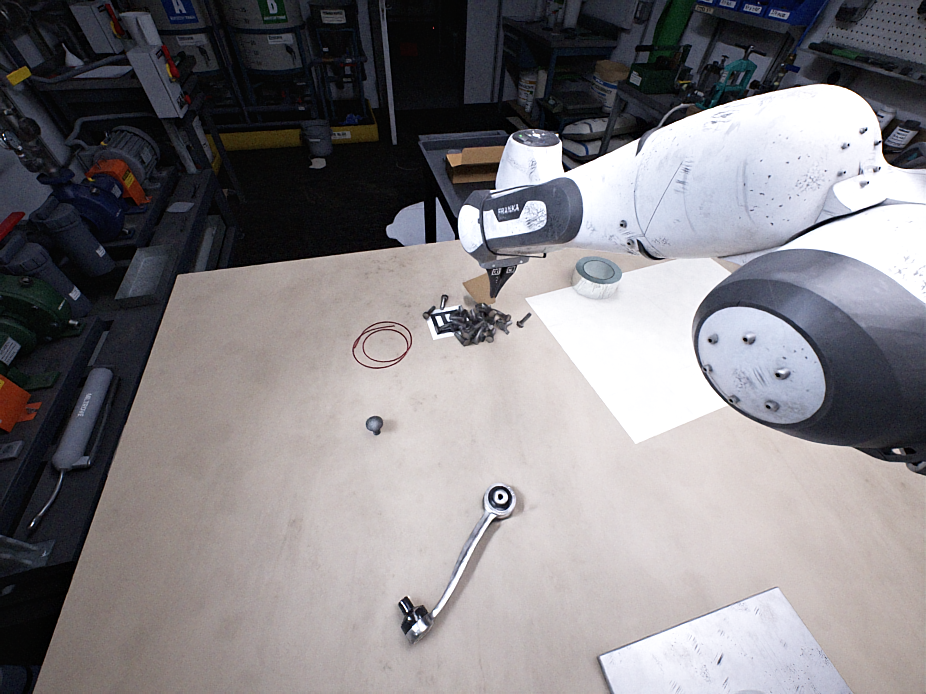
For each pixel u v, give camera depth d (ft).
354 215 9.126
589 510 2.040
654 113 7.385
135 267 5.119
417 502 2.036
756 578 1.853
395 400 2.461
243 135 11.076
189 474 2.092
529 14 13.019
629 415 2.448
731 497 2.115
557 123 11.789
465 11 12.500
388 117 11.745
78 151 5.896
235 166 10.635
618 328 2.978
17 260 3.886
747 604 1.746
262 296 3.078
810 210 0.708
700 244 0.896
